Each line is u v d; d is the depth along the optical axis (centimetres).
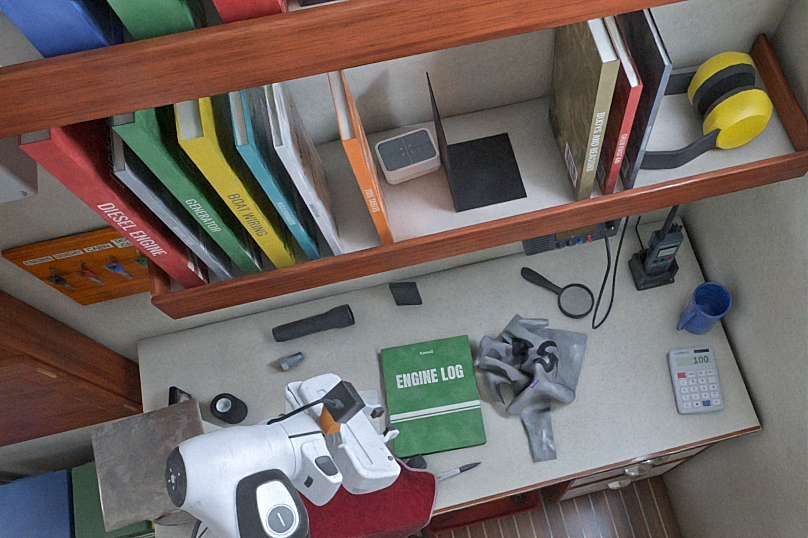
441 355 116.3
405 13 43.9
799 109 79.6
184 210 65.7
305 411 77.4
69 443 160.7
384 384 116.4
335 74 60.4
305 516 67.3
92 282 95.9
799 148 80.6
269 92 58.5
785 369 103.2
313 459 69.7
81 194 55.8
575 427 114.3
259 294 75.2
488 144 81.6
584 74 63.1
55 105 43.7
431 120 83.1
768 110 75.8
